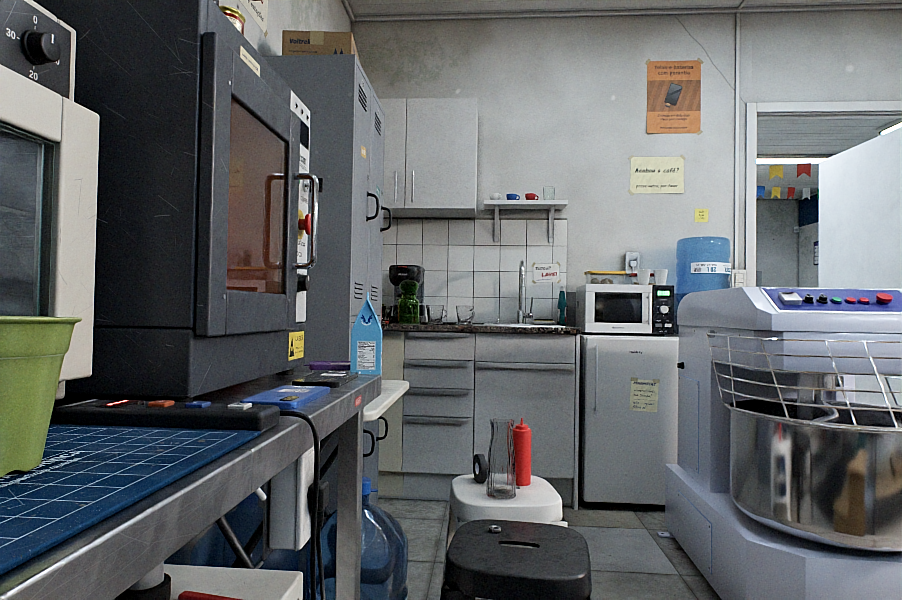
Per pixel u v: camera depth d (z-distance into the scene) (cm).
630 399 279.8
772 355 174.3
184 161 70.9
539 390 282.8
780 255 860.6
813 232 819.6
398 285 314.8
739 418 181.0
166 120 71.2
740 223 329.5
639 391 279.6
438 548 232.3
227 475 46.7
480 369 285.3
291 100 104.4
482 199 341.4
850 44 327.0
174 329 70.7
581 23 339.1
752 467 174.2
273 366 97.4
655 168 333.6
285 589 98.7
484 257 339.7
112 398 79.1
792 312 171.8
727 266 300.6
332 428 78.5
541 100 339.9
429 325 283.7
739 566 174.4
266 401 73.3
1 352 38.6
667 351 279.1
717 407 214.6
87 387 71.2
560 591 109.1
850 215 392.6
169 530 38.2
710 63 332.8
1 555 27.9
